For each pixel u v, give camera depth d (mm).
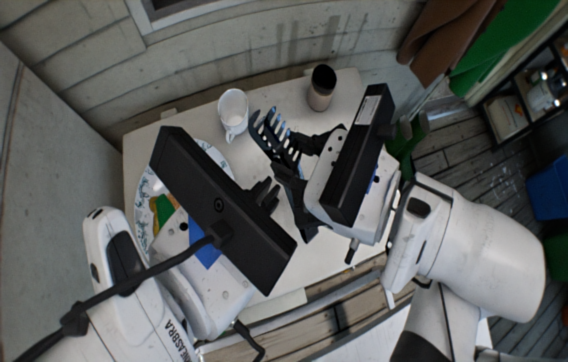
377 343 570
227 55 644
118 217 123
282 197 623
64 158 439
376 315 1352
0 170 262
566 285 1463
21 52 343
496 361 386
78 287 412
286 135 326
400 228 184
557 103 1225
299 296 576
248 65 712
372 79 998
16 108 304
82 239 462
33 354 83
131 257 128
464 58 780
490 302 174
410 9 675
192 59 608
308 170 646
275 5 565
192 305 165
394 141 1356
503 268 163
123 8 403
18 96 310
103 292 93
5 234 254
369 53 840
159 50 543
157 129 644
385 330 580
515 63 1264
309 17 622
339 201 190
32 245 308
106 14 393
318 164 295
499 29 620
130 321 117
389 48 829
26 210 307
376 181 259
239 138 654
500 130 1627
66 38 382
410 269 193
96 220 117
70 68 446
